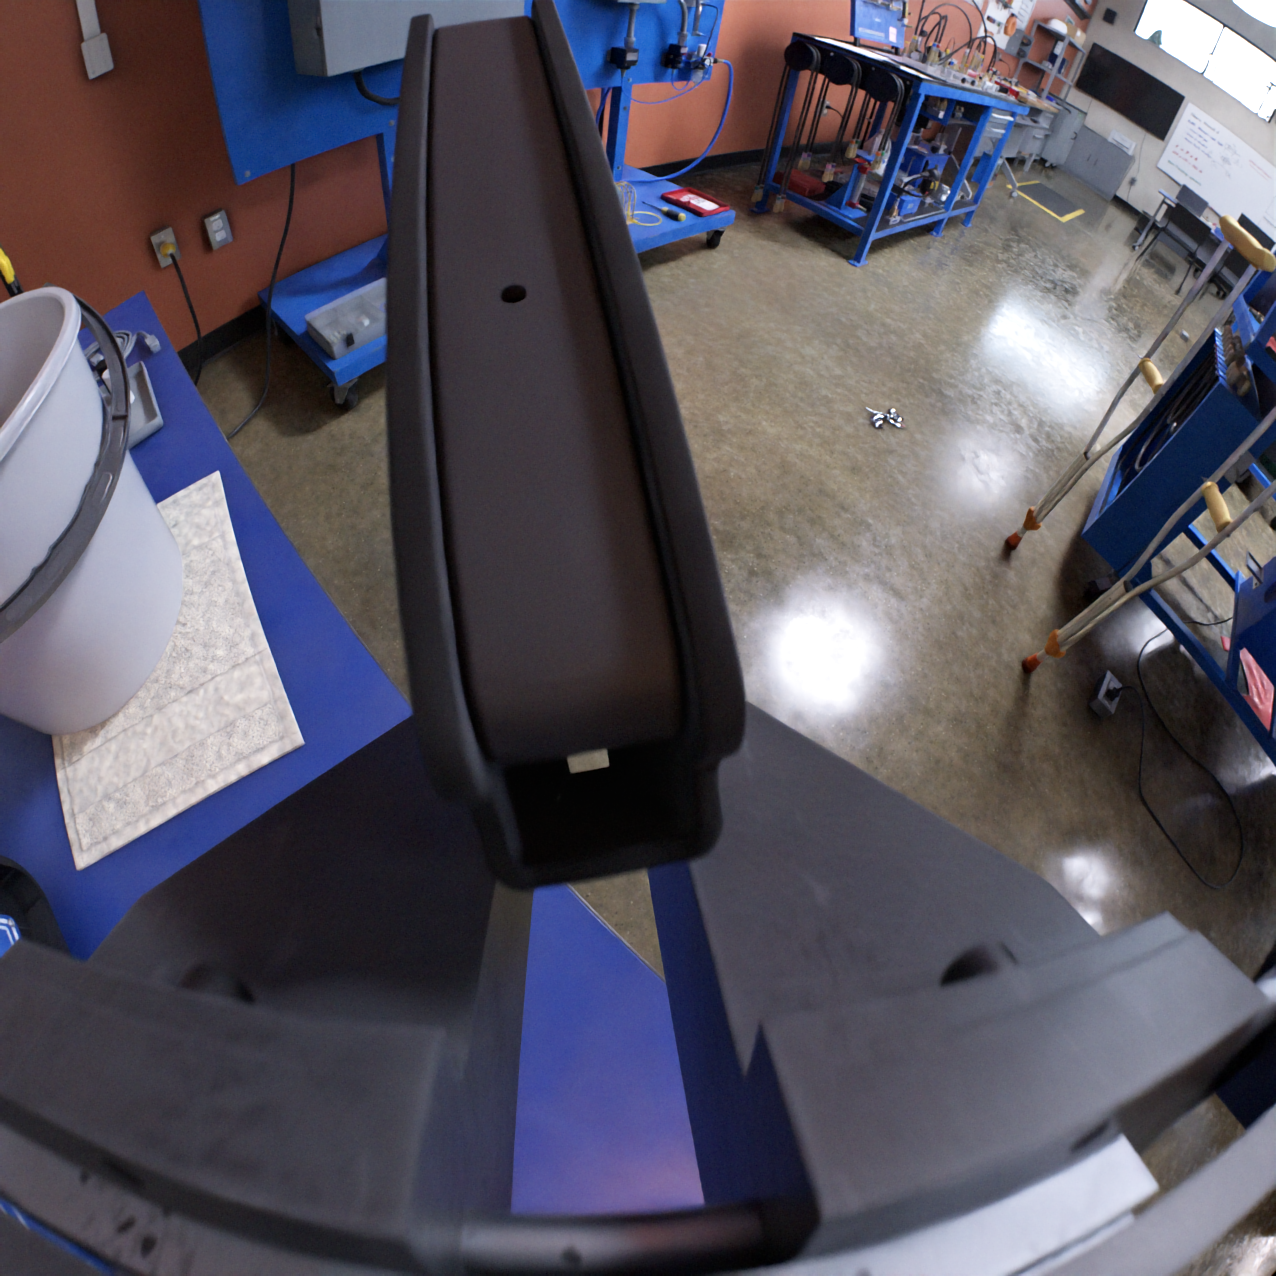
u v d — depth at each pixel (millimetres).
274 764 367
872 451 1659
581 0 1128
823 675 1291
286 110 920
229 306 1551
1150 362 961
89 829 314
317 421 1516
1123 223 4581
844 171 2573
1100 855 1124
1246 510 680
